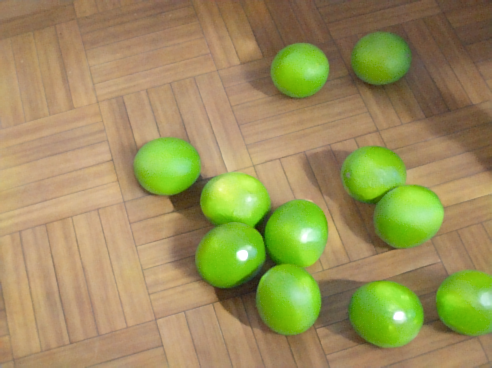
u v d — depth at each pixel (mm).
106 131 821
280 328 666
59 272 739
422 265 724
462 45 858
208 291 722
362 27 878
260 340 695
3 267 744
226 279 693
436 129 802
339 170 782
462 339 685
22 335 707
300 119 816
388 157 728
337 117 815
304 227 694
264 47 869
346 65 850
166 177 739
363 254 733
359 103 823
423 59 850
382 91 830
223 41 877
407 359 679
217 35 882
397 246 715
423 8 889
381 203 715
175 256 742
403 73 804
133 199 776
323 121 814
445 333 689
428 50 856
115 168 796
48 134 823
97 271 738
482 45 857
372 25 879
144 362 689
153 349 695
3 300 726
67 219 768
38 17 911
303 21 886
